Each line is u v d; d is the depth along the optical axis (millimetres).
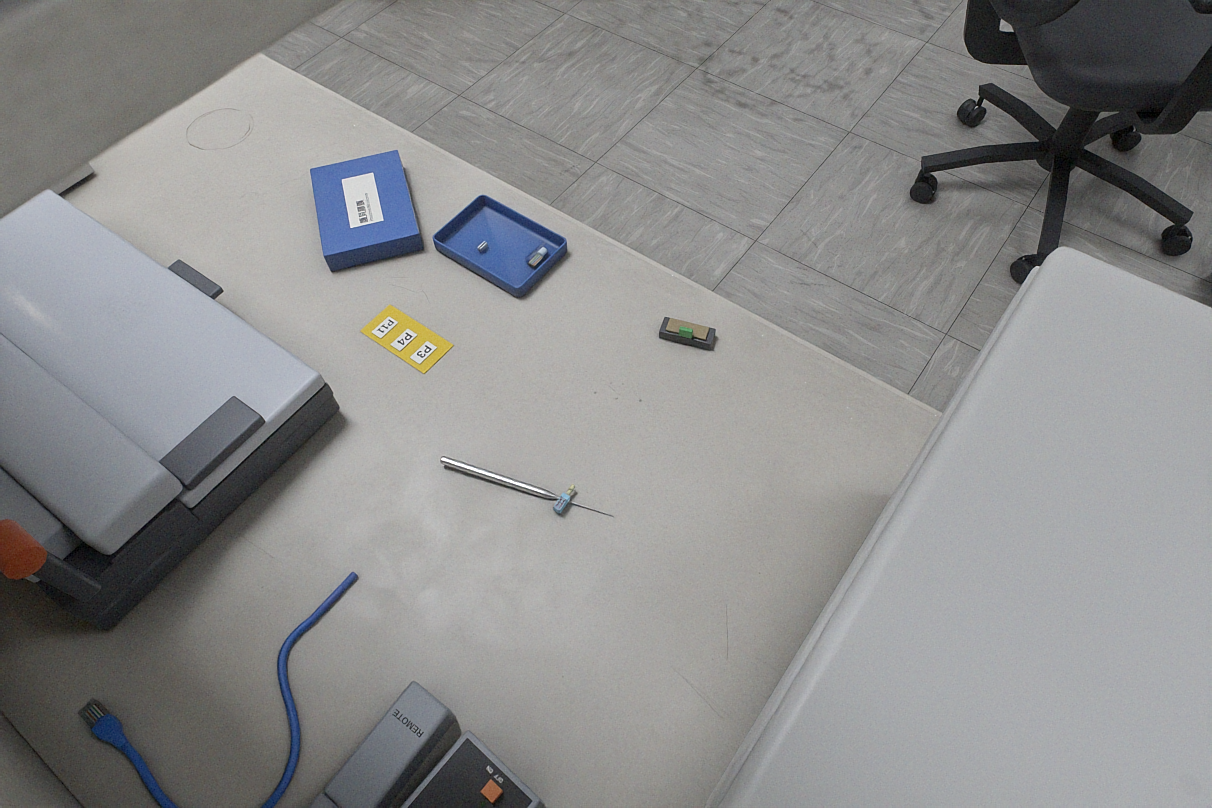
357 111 868
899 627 228
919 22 2169
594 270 734
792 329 1613
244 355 616
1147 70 1311
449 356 685
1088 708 215
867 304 1643
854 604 233
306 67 2132
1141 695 216
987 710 215
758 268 1704
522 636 553
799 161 1882
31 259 678
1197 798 203
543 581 574
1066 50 1346
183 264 696
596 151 1920
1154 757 208
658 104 2009
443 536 595
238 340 625
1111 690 217
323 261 749
